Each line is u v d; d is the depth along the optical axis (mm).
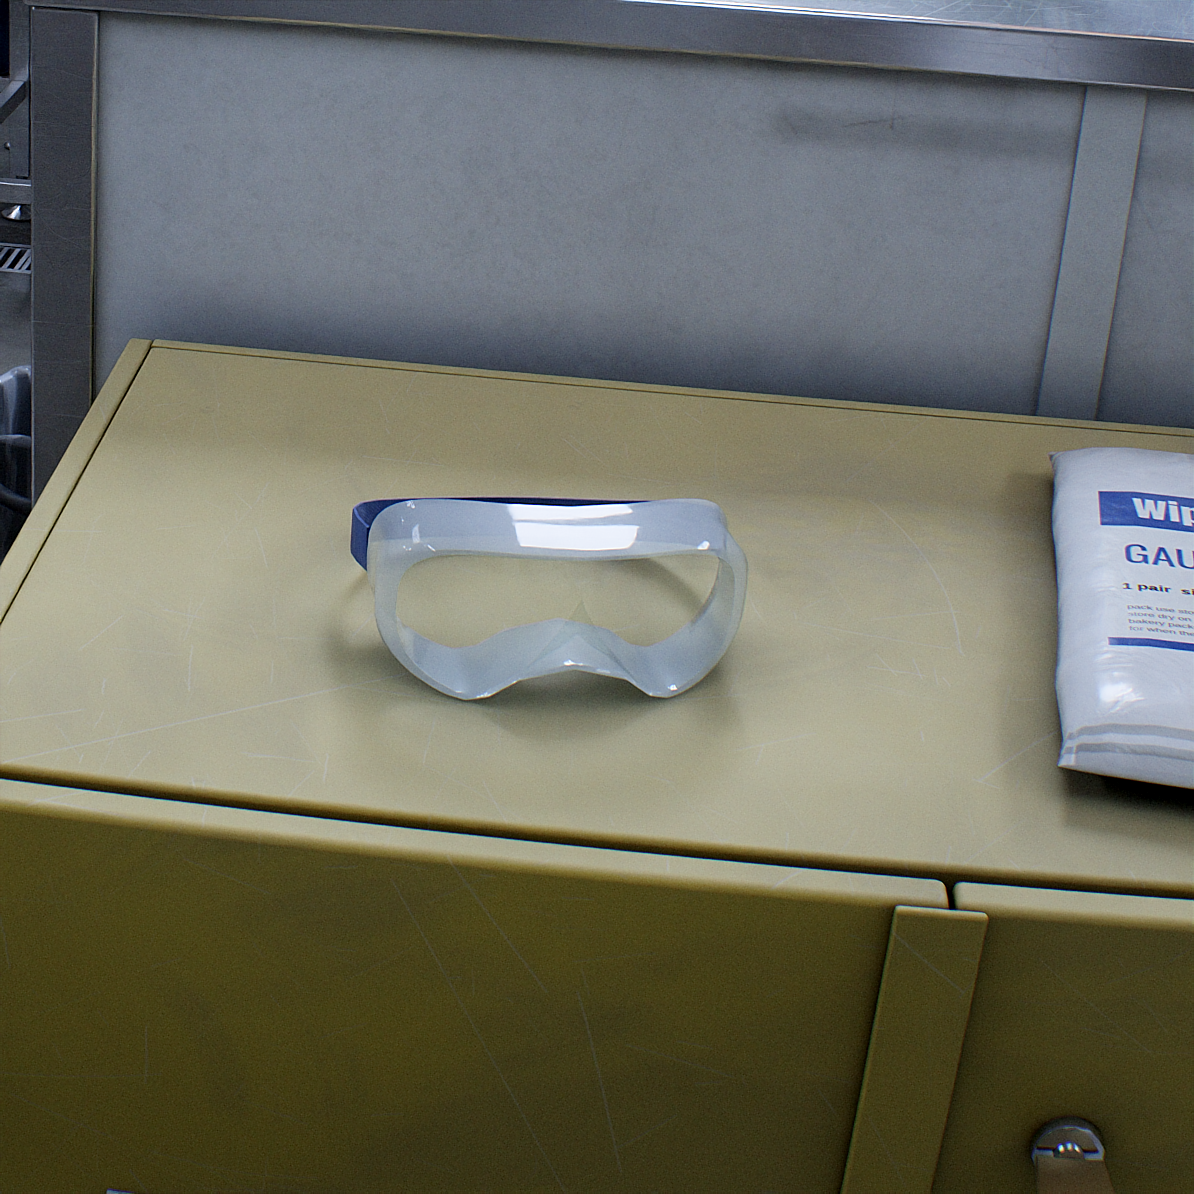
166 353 1258
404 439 1163
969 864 821
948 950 801
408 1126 868
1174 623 930
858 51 1190
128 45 1259
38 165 1285
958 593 1021
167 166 1277
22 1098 893
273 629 976
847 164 1217
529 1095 855
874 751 895
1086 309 1219
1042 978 806
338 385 1224
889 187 1218
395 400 1208
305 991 855
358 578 1022
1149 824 846
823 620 996
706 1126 848
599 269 1257
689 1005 832
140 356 1253
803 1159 846
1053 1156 820
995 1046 818
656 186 1238
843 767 883
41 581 1008
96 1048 879
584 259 1256
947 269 1226
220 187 1276
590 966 833
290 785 863
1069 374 1231
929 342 1240
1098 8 1218
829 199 1225
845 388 1256
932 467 1148
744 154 1225
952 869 821
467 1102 861
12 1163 905
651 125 1228
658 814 851
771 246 1238
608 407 1208
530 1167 866
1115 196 1198
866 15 1185
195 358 1252
